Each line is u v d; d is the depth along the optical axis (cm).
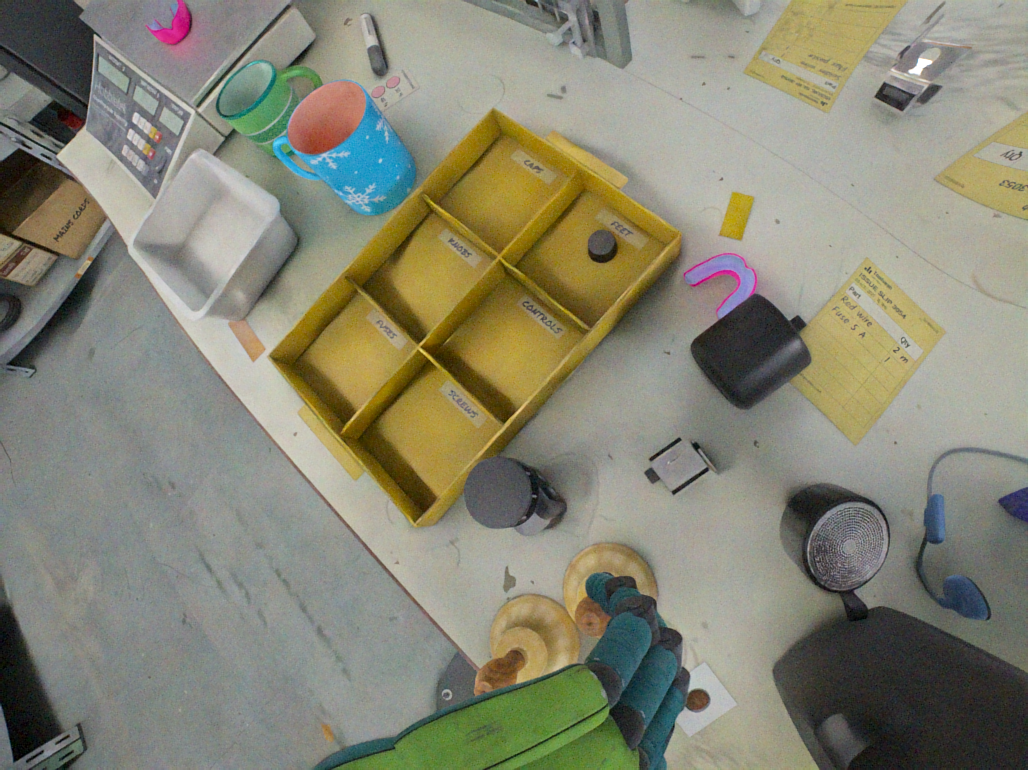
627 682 16.5
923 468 43.3
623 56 54.9
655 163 56.2
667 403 50.6
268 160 70.5
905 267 47.3
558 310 52.9
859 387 46.4
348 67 70.9
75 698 165.2
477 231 59.3
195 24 68.5
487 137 60.0
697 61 57.7
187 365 181.5
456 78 65.4
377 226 63.3
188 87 65.5
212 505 166.6
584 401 52.6
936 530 38.6
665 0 60.7
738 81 55.9
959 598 37.2
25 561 184.3
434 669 138.5
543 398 52.0
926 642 28.2
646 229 53.9
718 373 43.2
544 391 50.7
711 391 49.9
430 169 63.2
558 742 14.4
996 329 44.1
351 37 72.4
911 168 49.0
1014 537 40.8
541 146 56.4
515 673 37.3
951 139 48.7
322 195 66.5
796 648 38.6
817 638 37.7
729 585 45.9
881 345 46.6
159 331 189.0
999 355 43.6
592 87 60.2
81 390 196.4
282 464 163.1
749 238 52.0
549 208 54.6
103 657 166.4
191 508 168.6
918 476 43.3
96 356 197.6
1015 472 41.6
